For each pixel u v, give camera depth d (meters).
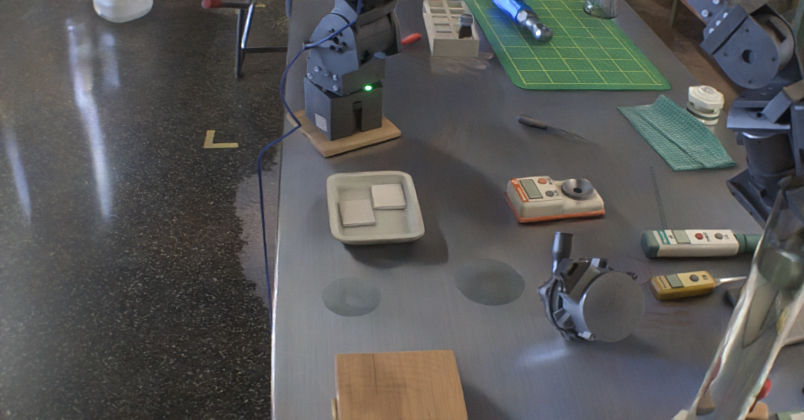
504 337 0.806
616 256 0.926
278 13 3.700
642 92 1.298
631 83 1.318
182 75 3.120
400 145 1.108
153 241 2.232
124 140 2.687
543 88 1.277
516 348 0.794
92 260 2.142
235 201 2.417
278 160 2.621
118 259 2.154
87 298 2.010
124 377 1.793
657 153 1.130
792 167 0.671
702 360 0.784
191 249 2.213
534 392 0.745
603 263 0.750
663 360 0.784
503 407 0.728
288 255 0.898
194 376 1.819
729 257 0.932
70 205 2.352
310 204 0.982
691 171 1.096
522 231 0.958
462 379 0.756
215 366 1.852
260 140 2.722
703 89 1.225
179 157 2.610
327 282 0.864
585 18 1.559
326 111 1.071
